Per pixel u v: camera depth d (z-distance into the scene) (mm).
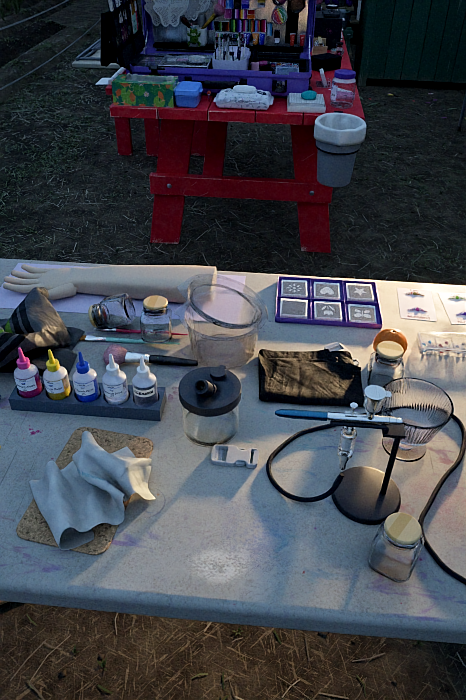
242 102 2143
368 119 4424
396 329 1039
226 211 3169
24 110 4478
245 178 2619
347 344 1085
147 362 1029
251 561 740
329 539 766
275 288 1228
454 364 1045
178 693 1300
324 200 2632
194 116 2168
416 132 4217
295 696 1299
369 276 2671
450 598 704
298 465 862
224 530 774
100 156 3763
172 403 958
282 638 1400
